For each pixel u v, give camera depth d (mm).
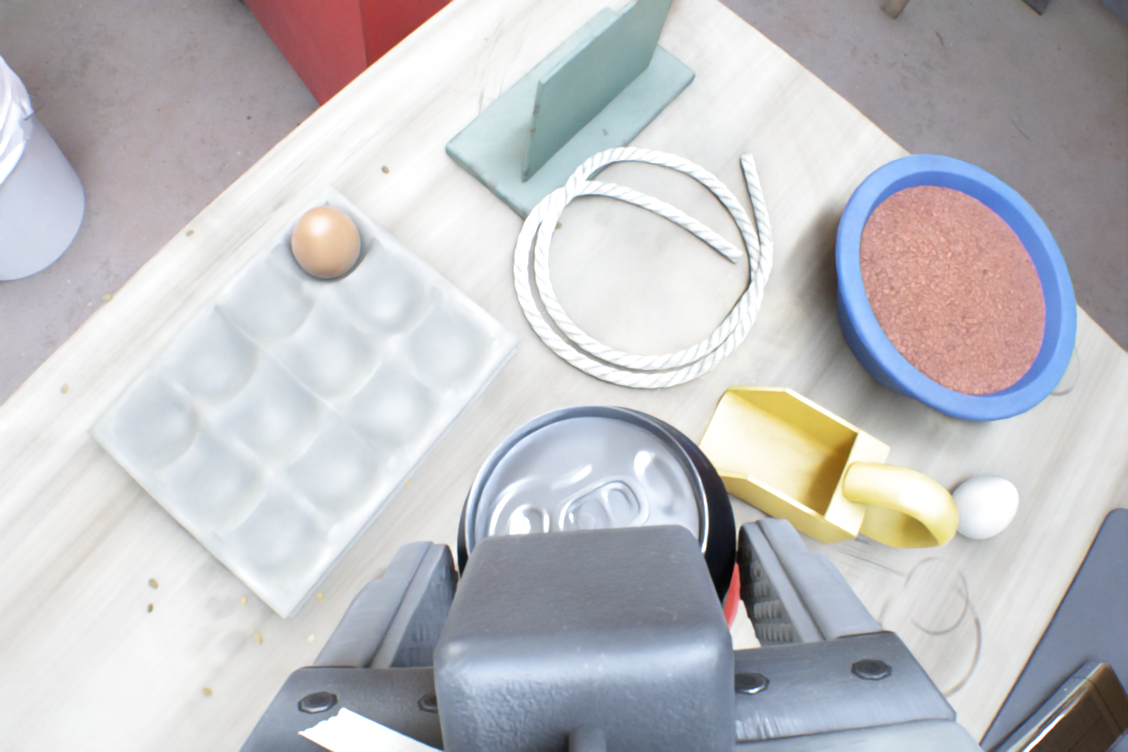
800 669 89
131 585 437
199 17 1494
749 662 92
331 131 541
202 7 1502
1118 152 1791
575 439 161
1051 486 551
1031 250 529
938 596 513
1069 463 559
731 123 594
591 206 555
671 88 580
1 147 1039
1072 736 469
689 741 65
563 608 71
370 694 90
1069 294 512
